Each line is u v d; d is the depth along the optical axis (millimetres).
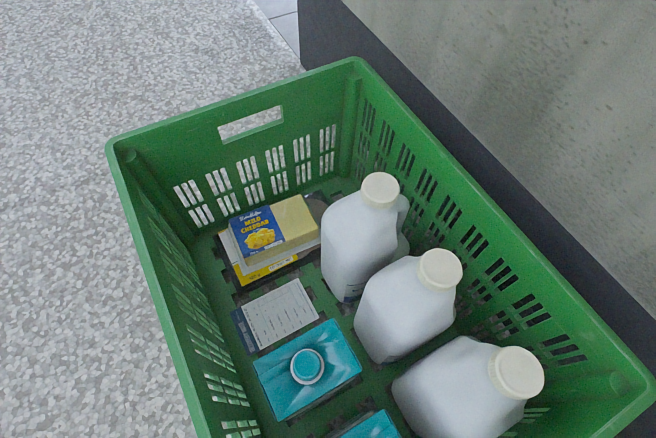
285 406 319
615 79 287
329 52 704
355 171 648
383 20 518
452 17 406
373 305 386
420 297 350
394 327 367
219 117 436
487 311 452
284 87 450
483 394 310
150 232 372
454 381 327
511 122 394
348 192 668
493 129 421
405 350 400
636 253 332
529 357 295
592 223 359
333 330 354
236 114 446
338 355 342
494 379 293
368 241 400
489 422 311
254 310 551
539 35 327
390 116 461
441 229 466
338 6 603
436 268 331
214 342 434
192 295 437
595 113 312
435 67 464
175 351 286
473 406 315
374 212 387
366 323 443
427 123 522
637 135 290
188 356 295
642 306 349
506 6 343
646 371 290
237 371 501
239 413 385
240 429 355
